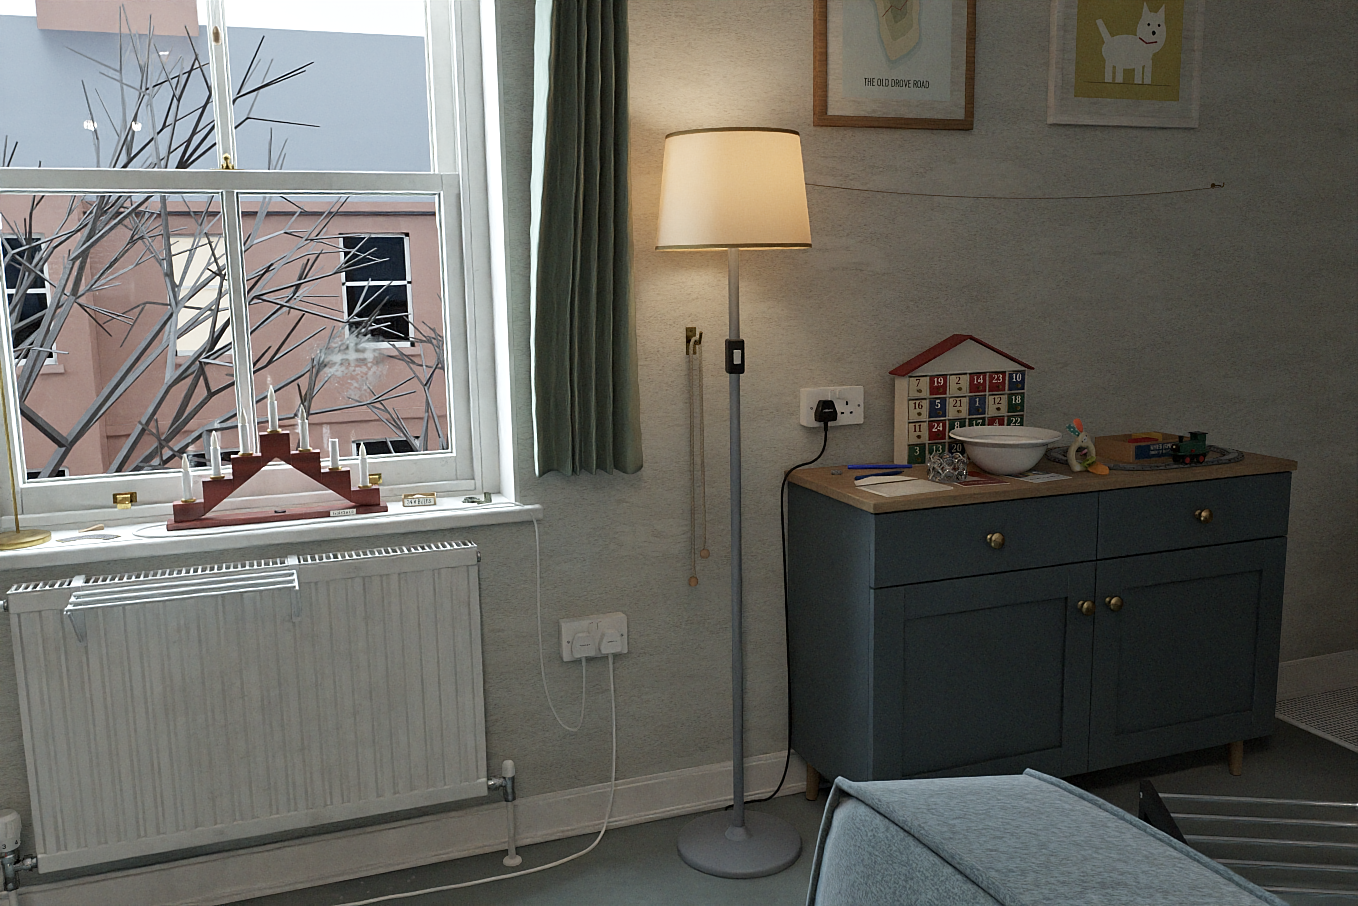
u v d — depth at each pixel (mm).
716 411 2526
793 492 2567
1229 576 2590
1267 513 2593
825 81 2478
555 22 2163
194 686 2138
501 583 2410
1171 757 2869
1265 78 2927
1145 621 2522
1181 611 2555
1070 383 2850
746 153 2106
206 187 2260
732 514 2343
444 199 2423
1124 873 557
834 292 2585
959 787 663
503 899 2275
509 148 2287
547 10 2155
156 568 2169
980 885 530
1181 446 2529
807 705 2578
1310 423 3153
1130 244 2853
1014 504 2344
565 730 2509
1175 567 2520
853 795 637
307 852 2332
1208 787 2703
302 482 2404
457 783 2346
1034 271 2765
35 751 2059
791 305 2553
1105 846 588
